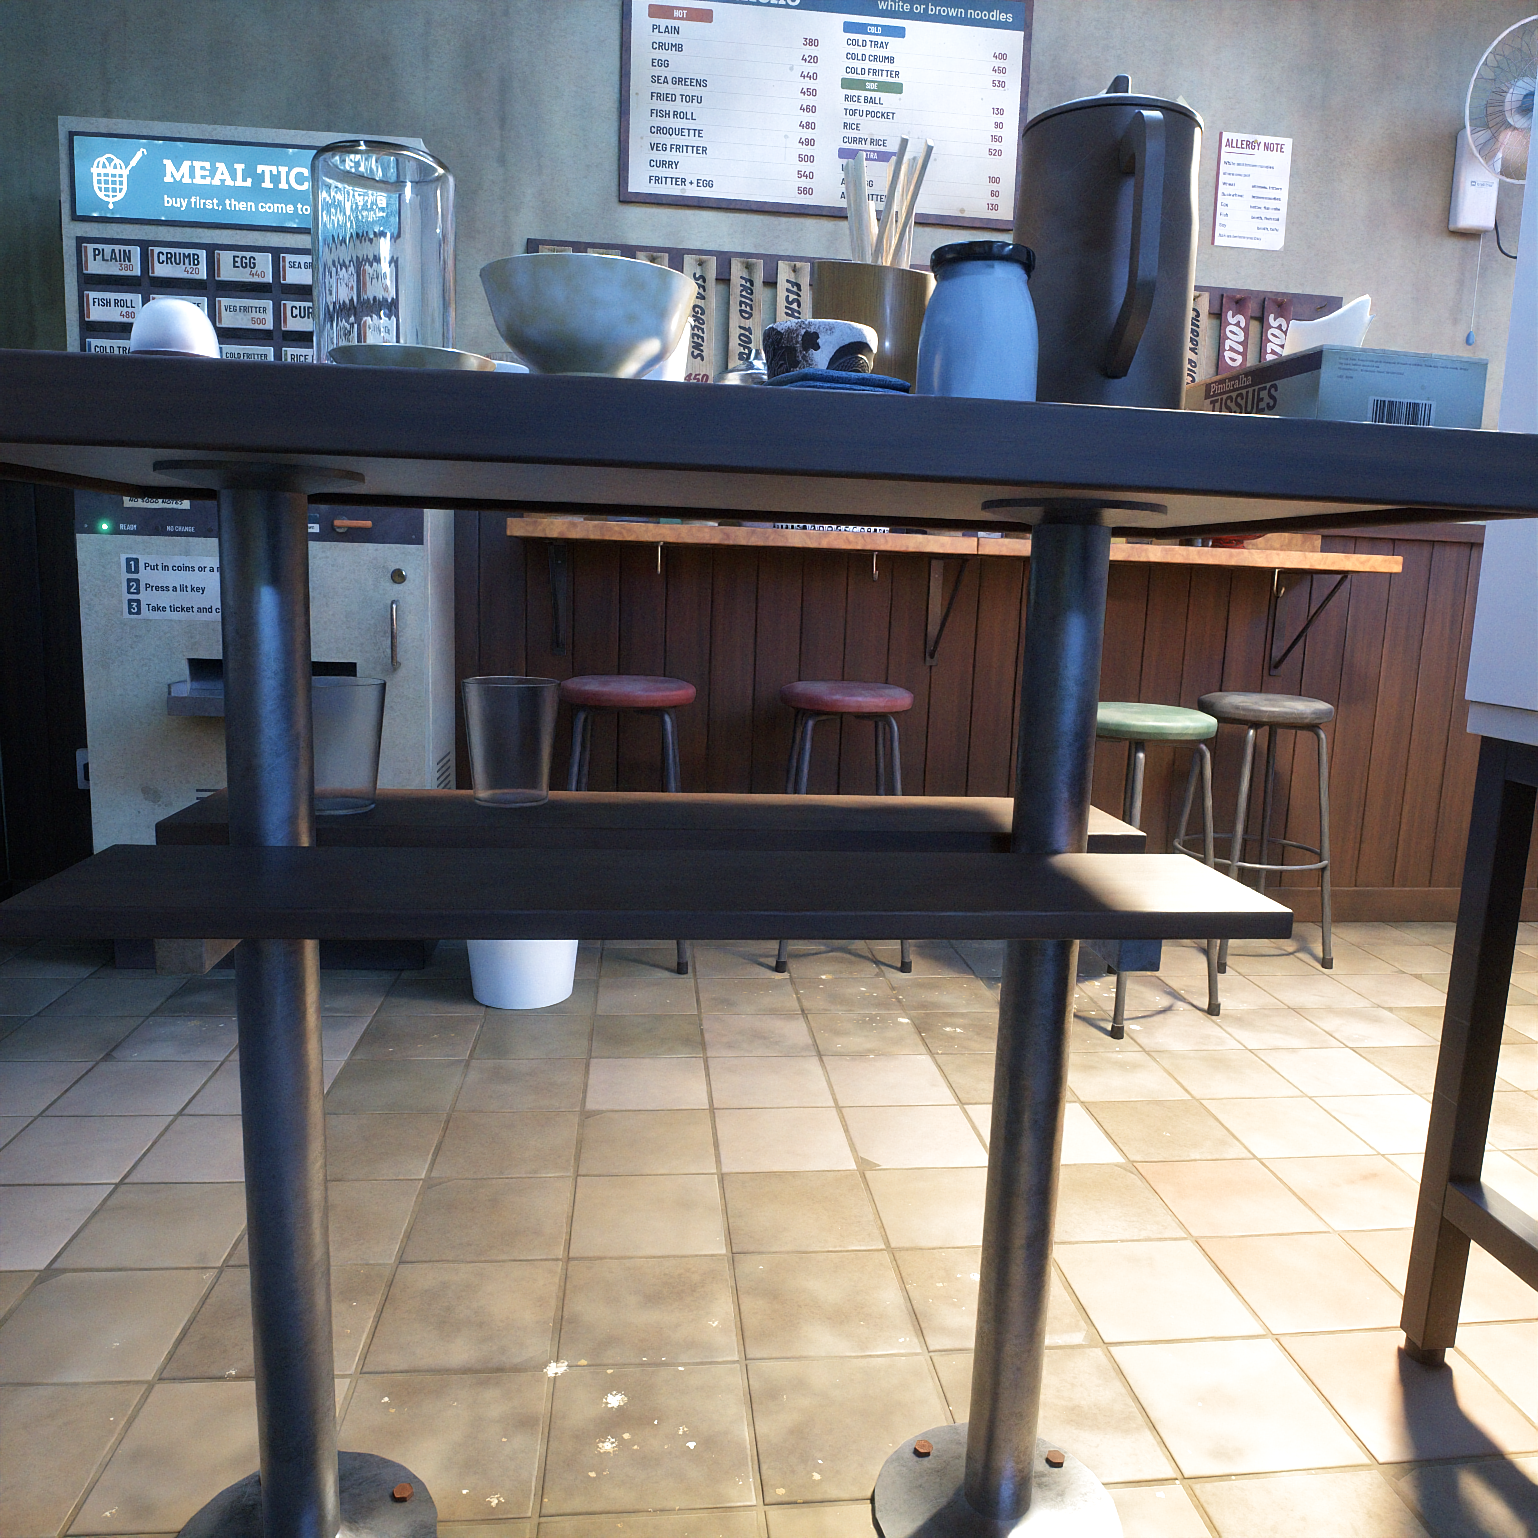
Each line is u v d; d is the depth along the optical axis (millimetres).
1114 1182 1632
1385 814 2964
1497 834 1158
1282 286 2717
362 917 690
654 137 2497
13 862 2601
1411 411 690
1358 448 630
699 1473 1072
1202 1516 1041
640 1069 1952
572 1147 1678
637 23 2456
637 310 605
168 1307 1277
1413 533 2832
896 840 959
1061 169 732
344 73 2421
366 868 780
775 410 592
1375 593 2865
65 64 2358
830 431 597
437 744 2417
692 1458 1090
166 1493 1018
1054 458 612
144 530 2167
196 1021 2078
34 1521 980
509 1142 1685
